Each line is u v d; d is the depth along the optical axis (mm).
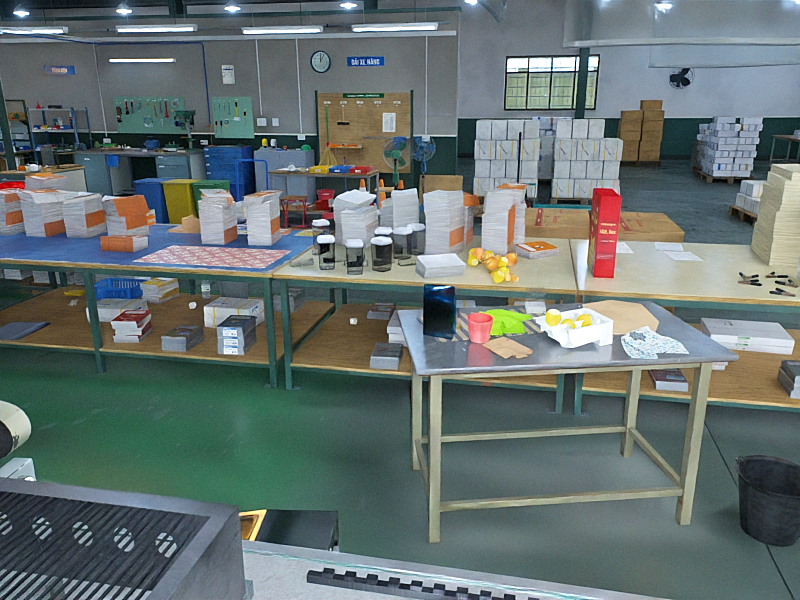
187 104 11403
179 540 1114
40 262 4178
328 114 10844
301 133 11139
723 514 2881
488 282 3667
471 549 2658
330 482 3121
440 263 3769
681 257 4197
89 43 11174
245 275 3911
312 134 11104
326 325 4732
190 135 11208
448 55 10294
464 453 3369
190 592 930
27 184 5337
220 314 4632
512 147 10763
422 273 3770
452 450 3398
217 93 11236
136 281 5515
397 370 3947
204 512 1052
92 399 3997
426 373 2401
